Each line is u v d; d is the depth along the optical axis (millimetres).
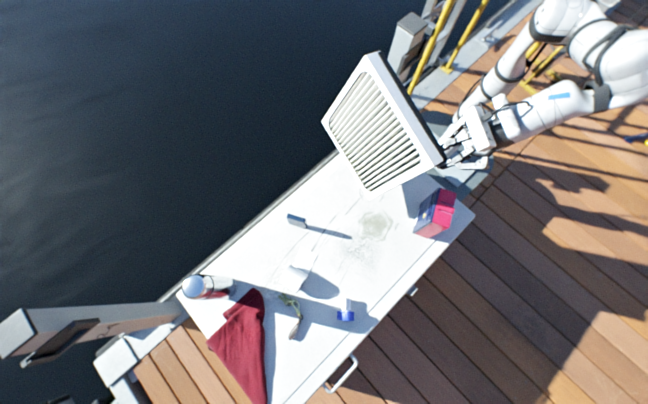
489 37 1934
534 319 1338
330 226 922
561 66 1858
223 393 1247
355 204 947
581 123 1706
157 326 1342
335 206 946
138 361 1296
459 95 1786
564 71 1844
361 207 944
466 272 1415
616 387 1242
